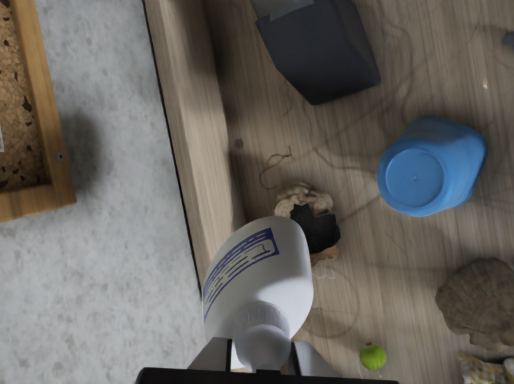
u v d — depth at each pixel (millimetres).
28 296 333
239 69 516
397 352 490
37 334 335
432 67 444
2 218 307
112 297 394
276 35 416
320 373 211
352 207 489
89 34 408
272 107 507
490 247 445
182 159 473
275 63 428
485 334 418
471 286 426
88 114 396
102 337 380
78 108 389
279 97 503
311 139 496
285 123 504
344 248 497
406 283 478
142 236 430
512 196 433
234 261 279
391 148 369
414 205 367
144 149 446
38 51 344
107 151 409
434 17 438
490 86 428
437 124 418
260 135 516
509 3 415
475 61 430
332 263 504
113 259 399
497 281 418
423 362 482
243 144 525
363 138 476
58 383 343
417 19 444
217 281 279
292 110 499
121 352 394
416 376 486
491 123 432
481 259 431
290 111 500
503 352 452
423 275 471
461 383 470
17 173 325
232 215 517
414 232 469
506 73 422
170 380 158
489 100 430
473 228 448
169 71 466
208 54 517
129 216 420
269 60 502
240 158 529
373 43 461
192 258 484
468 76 434
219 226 495
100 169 400
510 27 417
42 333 338
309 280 247
